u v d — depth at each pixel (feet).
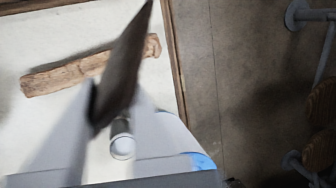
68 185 0.291
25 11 1.576
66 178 0.294
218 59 4.870
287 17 4.975
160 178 0.232
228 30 4.721
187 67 4.725
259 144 6.016
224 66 4.966
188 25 4.446
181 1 4.262
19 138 1.834
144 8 0.713
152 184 0.228
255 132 5.840
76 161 0.339
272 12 4.877
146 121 0.380
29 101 1.767
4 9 1.537
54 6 1.615
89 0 1.665
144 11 0.681
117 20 1.760
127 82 0.411
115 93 0.440
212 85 5.033
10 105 1.737
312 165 4.581
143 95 0.430
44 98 1.791
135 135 0.357
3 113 1.741
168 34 1.909
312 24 5.271
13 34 1.597
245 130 5.723
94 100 0.461
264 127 5.873
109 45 1.802
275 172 6.552
